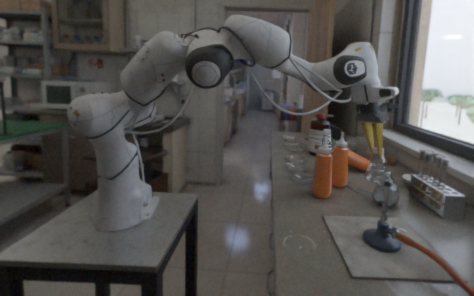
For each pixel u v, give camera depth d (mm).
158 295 612
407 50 1502
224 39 621
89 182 1988
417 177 856
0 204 2003
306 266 516
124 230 726
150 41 625
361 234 627
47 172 2604
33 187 2315
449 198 721
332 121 2643
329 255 552
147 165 2043
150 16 2903
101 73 3007
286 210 740
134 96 665
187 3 2868
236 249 1926
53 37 2657
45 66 2632
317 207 766
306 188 902
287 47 652
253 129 6762
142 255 628
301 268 510
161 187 2178
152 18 2905
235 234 2115
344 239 604
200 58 579
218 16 2870
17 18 2964
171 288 1544
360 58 729
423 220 715
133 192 755
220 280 1621
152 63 620
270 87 11242
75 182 2603
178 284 1576
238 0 2840
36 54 3015
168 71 643
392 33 1572
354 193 875
